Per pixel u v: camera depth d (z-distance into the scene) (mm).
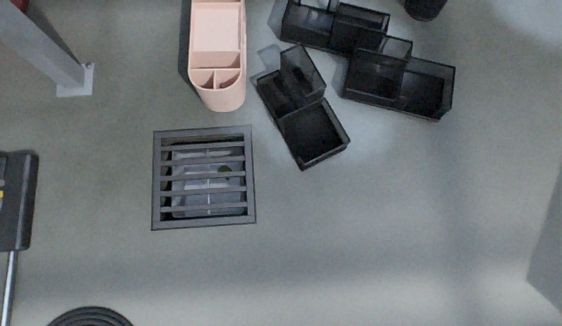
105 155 688
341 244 654
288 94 720
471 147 706
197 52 635
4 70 730
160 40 754
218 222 661
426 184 685
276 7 780
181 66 739
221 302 625
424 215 670
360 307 627
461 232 663
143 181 677
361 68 699
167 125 706
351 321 621
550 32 777
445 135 712
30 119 704
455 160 699
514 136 714
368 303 629
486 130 716
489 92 737
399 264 647
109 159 686
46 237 647
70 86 705
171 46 751
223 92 623
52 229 651
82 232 651
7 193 634
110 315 616
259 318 619
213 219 662
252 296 628
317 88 687
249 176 684
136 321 614
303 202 672
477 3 792
